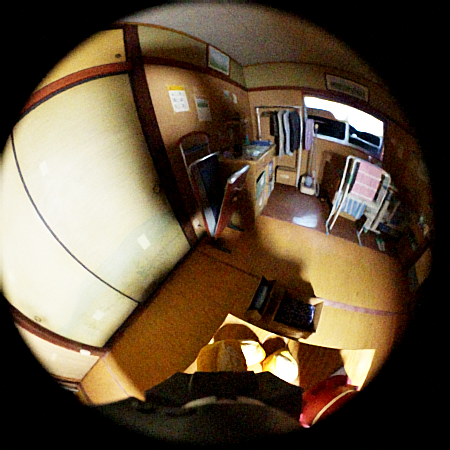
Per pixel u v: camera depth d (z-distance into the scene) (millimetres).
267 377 56
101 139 416
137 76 337
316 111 1076
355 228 1034
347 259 825
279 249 1189
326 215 1356
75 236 425
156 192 871
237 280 1049
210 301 945
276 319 613
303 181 1841
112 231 642
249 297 910
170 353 612
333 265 858
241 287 992
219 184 1115
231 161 1063
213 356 121
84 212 460
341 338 349
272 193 1976
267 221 1520
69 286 385
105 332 586
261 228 1455
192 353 615
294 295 688
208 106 956
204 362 112
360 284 572
